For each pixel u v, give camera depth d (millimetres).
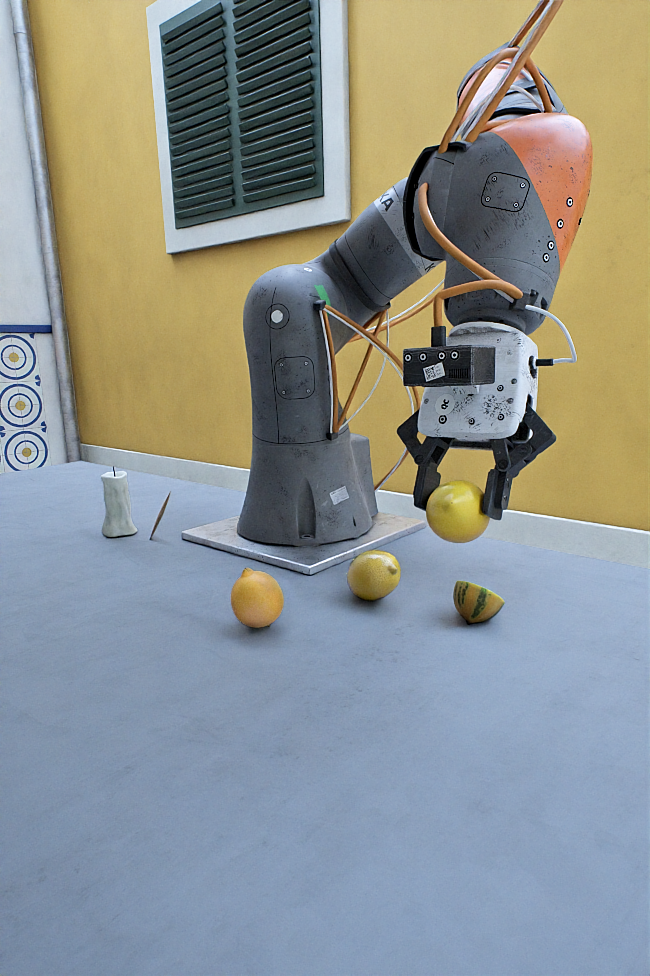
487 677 643
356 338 1172
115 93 3233
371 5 2222
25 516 1330
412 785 490
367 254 978
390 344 2418
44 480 1700
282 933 371
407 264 968
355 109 2336
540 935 366
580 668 656
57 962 359
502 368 570
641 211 1793
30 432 3880
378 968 349
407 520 1167
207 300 3062
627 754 521
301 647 717
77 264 3760
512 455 561
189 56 2784
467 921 376
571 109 1864
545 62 1888
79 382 3995
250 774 507
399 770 507
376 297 1031
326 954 358
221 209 2825
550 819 453
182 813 468
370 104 2292
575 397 2001
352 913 383
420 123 2179
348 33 2300
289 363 980
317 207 2485
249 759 526
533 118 590
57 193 3759
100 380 3829
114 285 3551
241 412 3047
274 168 2565
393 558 815
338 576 934
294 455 1035
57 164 3702
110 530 1155
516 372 564
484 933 368
